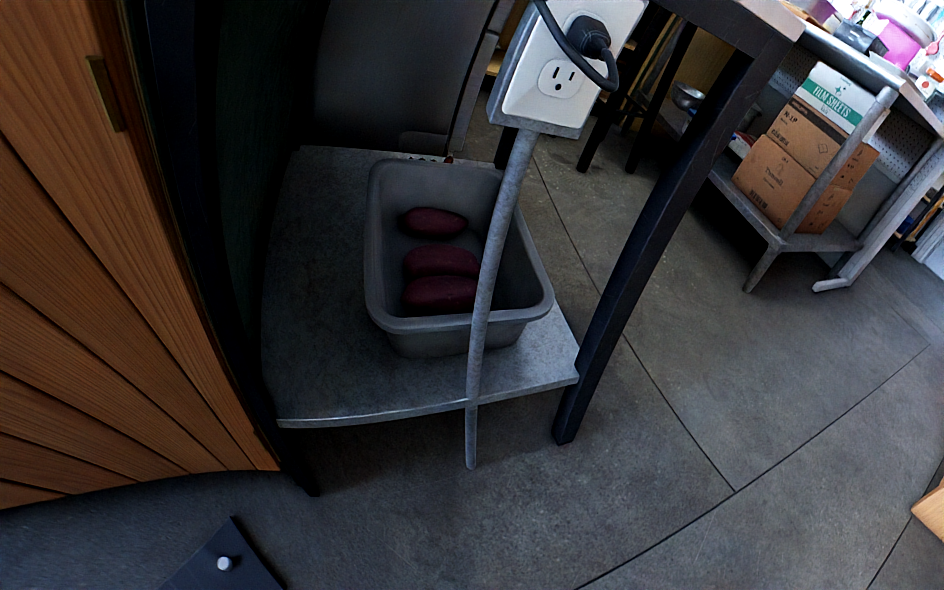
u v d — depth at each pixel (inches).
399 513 10.68
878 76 46.59
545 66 8.96
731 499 29.28
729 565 24.02
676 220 18.12
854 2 80.07
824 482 36.92
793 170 55.81
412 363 13.21
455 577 10.76
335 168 14.02
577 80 10.00
